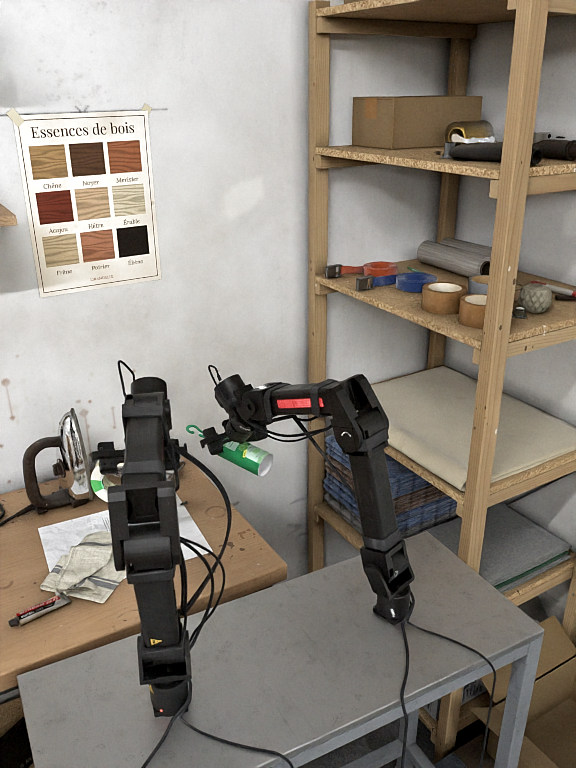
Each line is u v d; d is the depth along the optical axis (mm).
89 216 1573
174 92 1575
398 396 2035
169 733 1040
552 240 1802
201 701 1095
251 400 1332
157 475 897
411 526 1971
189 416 1900
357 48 1775
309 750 1034
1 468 1672
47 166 1489
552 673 1839
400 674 1141
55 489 1687
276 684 1126
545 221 1808
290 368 2023
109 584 1359
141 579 893
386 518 1207
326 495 2174
